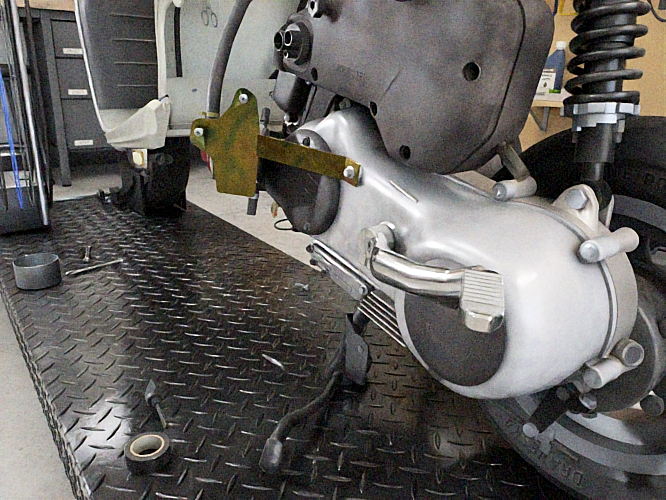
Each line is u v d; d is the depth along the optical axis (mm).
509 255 415
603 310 432
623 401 486
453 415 739
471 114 435
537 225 447
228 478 614
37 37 2843
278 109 1208
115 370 819
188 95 1080
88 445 658
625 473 529
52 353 860
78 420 703
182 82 1069
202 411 728
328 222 616
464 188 532
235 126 601
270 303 1067
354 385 801
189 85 1078
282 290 1130
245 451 656
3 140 3047
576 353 424
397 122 496
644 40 1640
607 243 421
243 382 800
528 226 444
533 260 414
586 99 441
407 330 498
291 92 787
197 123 602
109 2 1211
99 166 3326
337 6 536
